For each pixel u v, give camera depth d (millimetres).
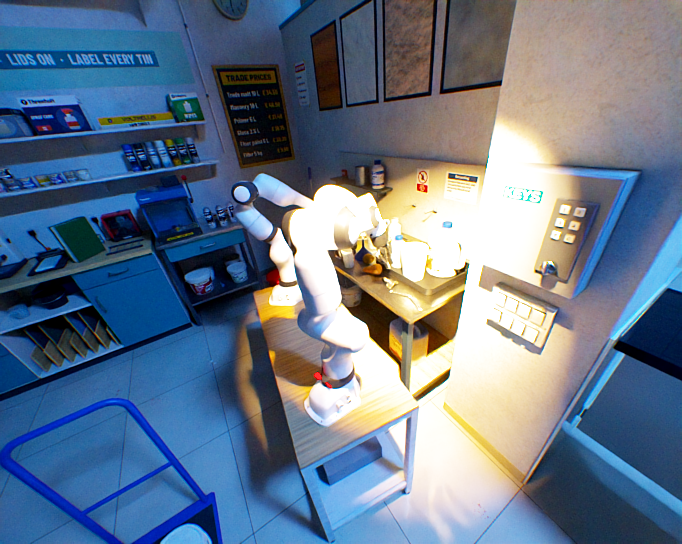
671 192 607
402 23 1425
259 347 2339
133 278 2178
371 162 2012
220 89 2421
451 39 1244
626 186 615
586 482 1332
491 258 940
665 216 628
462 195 1457
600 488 1307
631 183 626
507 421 1289
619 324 806
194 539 1034
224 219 2420
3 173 1839
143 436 1743
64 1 1806
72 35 1880
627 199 661
